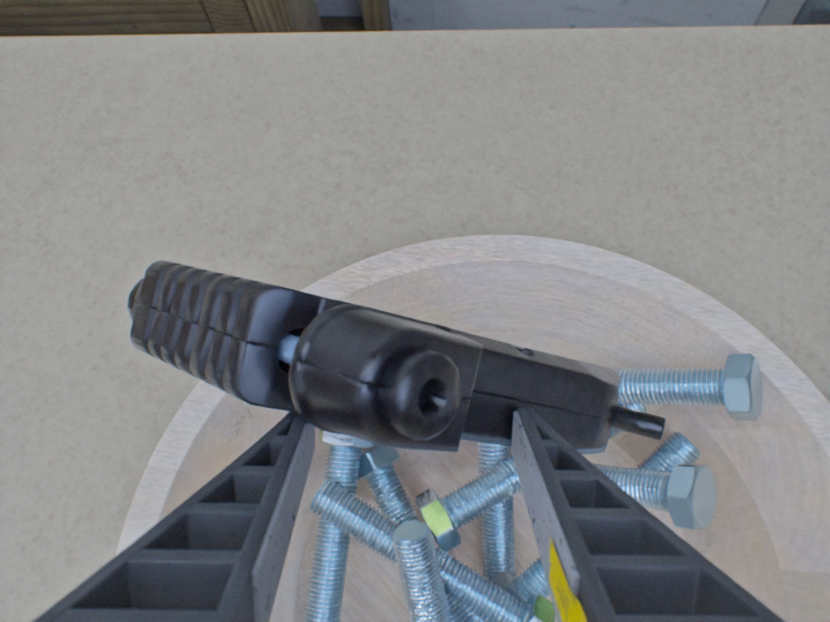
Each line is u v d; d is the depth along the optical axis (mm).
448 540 295
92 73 489
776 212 421
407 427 136
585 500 156
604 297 305
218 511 138
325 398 143
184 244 434
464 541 341
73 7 606
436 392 144
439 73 474
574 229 424
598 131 449
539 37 481
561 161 442
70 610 109
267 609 129
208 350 181
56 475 383
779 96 452
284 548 147
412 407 135
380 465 318
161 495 274
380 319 149
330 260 424
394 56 481
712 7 1297
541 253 305
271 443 169
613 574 123
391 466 327
